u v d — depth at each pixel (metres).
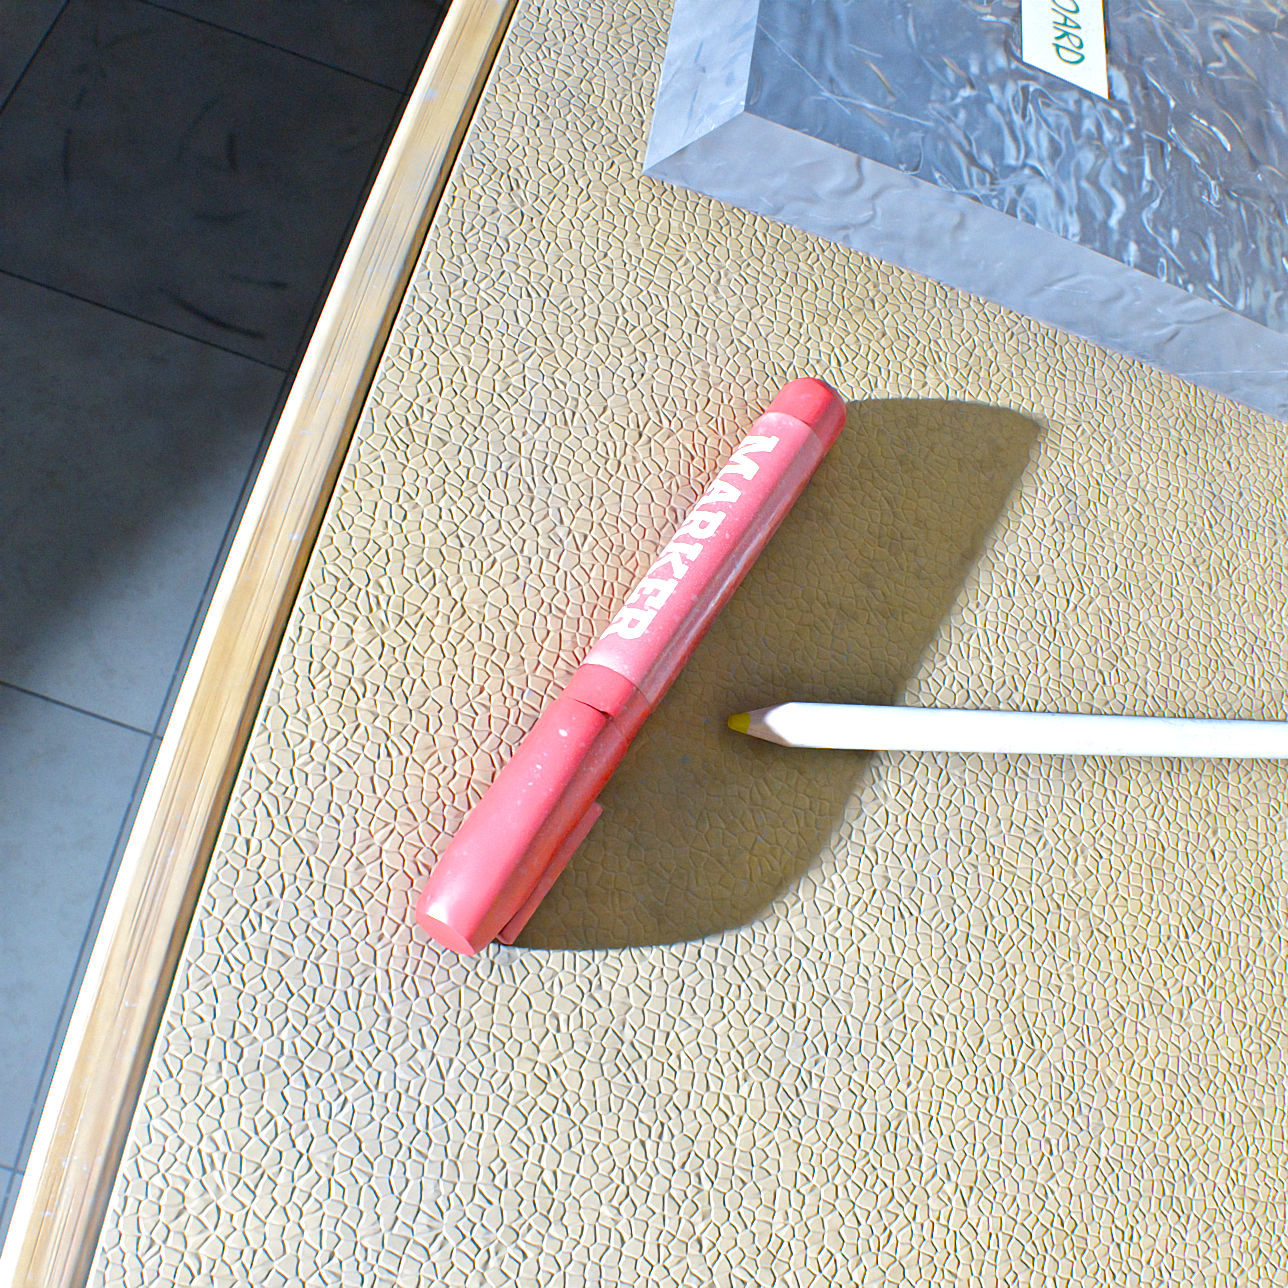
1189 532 0.338
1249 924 0.306
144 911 0.233
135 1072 0.224
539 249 0.304
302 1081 0.232
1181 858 0.305
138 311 1.196
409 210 0.297
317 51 1.349
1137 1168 0.276
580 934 0.257
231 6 1.335
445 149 0.305
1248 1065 0.293
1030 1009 0.281
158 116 1.267
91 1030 0.224
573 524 0.284
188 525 1.148
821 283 0.326
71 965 1.005
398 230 0.294
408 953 0.246
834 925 0.273
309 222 1.280
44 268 1.180
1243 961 0.302
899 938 0.277
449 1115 0.238
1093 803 0.302
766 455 0.287
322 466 0.271
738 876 0.270
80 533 1.116
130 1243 0.214
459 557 0.274
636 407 0.298
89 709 1.073
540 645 0.273
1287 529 0.351
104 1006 0.226
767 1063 0.259
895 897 0.279
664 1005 0.257
